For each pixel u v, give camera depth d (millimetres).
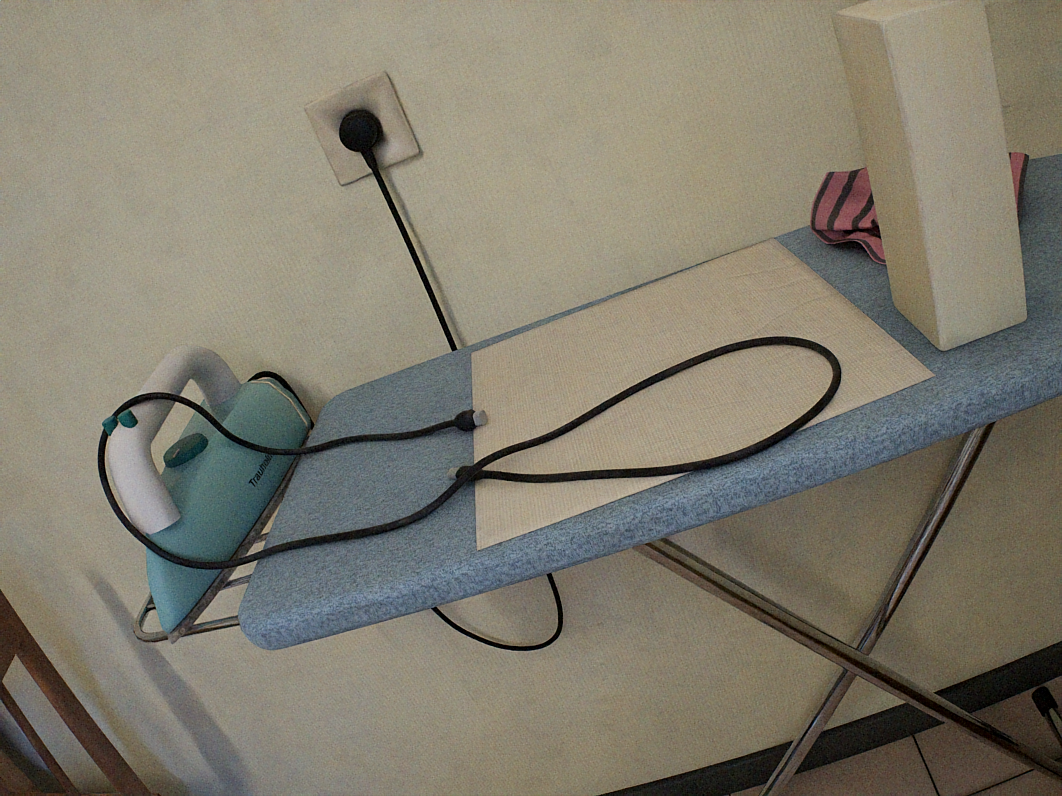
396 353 835
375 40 693
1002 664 1088
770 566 976
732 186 760
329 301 807
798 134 737
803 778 1150
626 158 747
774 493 468
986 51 398
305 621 510
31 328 812
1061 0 668
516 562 488
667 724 1109
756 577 984
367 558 532
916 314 510
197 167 740
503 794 1181
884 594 772
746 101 723
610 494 494
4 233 761
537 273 798
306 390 853
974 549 978
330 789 1175
